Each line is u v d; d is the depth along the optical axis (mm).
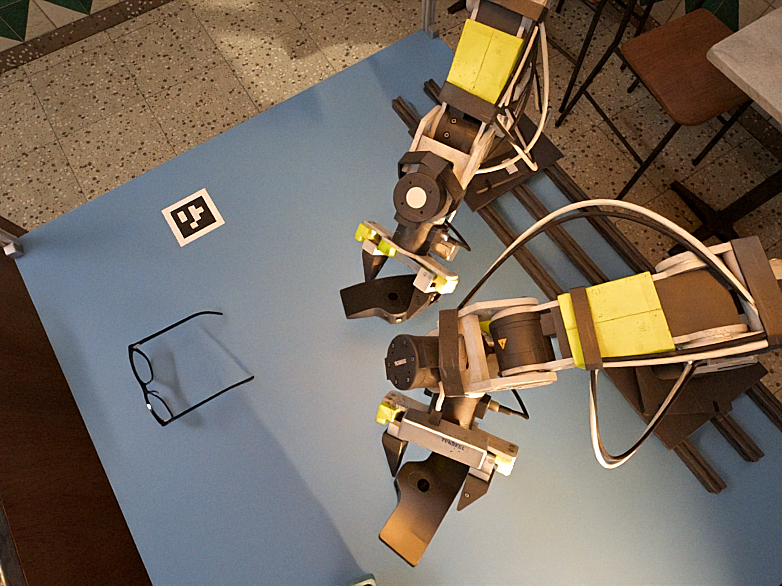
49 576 613
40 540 631
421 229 579
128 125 1926
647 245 1721
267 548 628
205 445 673
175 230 788
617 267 757
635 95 1947
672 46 1453
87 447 832
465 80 507
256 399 694
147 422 685
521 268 759
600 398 688
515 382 394
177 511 645
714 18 1488
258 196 809
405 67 900
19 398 744
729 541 625
